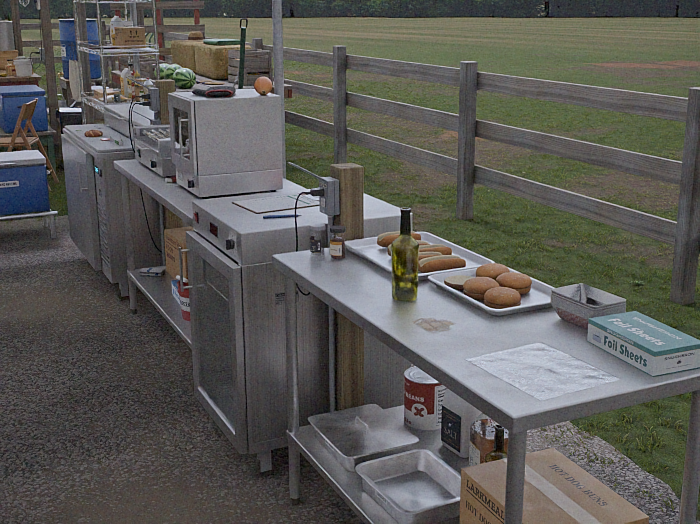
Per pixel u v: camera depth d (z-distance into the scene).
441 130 12.197
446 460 3.002
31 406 4.072
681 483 3.409
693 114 5.100
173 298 4.717
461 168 7.314
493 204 7.847
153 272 5.074
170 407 4.054
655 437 3.732
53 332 4.965
